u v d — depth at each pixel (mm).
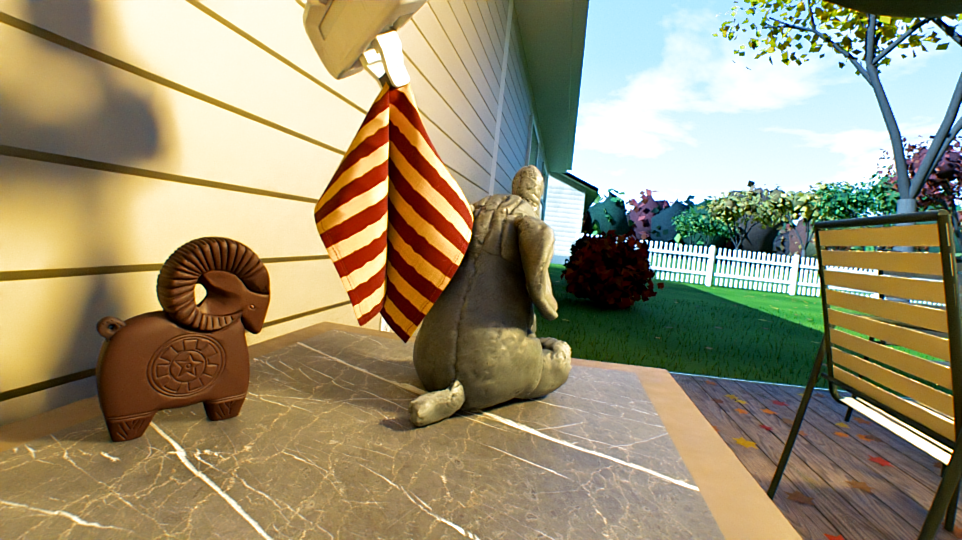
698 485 309
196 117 532
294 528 219
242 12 581
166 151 495
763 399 2319
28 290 361
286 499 242
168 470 251
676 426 421
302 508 236
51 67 358
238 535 207
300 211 797
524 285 447
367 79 990
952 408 746
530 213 467
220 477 253
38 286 369
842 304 1098
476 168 2290
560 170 9780
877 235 921
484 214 451
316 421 350
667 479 311
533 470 311
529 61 3863
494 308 410
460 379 387
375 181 383
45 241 372
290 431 326
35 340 370
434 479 286
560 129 6185
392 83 399
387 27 379
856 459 1616
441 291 403
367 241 377
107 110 416
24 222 353
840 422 2023
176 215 521
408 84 418
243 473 261
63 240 388
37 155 357
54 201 376
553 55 3672
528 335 429
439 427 369
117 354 263
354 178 377
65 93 373
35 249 364
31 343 367
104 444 266
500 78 2679
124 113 435
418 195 400
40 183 362
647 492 291
